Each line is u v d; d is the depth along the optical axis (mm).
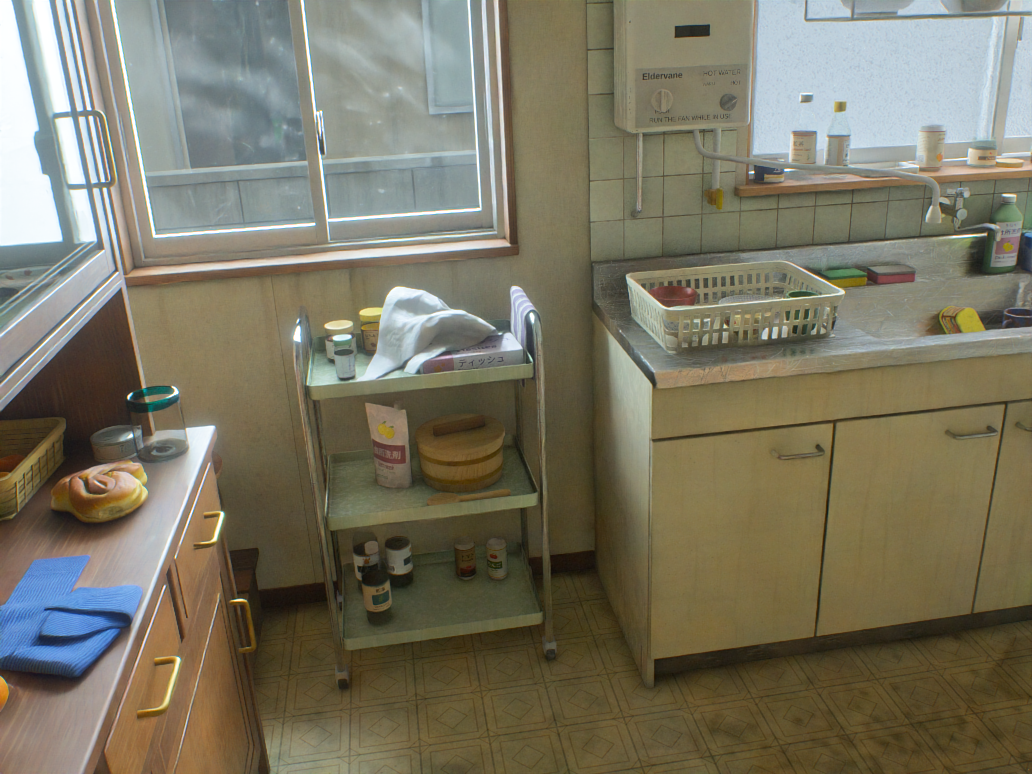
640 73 2003
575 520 2540
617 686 2134
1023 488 2062
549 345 2346
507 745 1973
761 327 1909
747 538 1995
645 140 2191
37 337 1145
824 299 1903
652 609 2023
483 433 2170
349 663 2255
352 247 2253
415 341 1980
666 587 2008
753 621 2078
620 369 2081
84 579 1187
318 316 2229
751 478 1942
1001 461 2026
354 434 2352
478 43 2174
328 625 2405
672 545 1972
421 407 2353
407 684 2173
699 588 2022
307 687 2178
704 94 2040
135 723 1068
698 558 1994
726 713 2033
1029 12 1930
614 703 2081
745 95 2055
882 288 2318
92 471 1386
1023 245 2388
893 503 2021
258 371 2255
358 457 2318
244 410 2285
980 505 2060
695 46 2003
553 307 2312
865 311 2329
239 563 2297
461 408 2371
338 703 2121
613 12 2077
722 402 1870
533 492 2125
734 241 2315
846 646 2222
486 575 2390
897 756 1887
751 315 1891
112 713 967
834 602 2094
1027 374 1958
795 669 2159
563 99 2135
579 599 2466
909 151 2408
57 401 1567
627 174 2214
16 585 1180
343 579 2347
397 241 2264
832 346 1905
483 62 2191
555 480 2486
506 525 2513
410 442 2383
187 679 1367
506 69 2085
